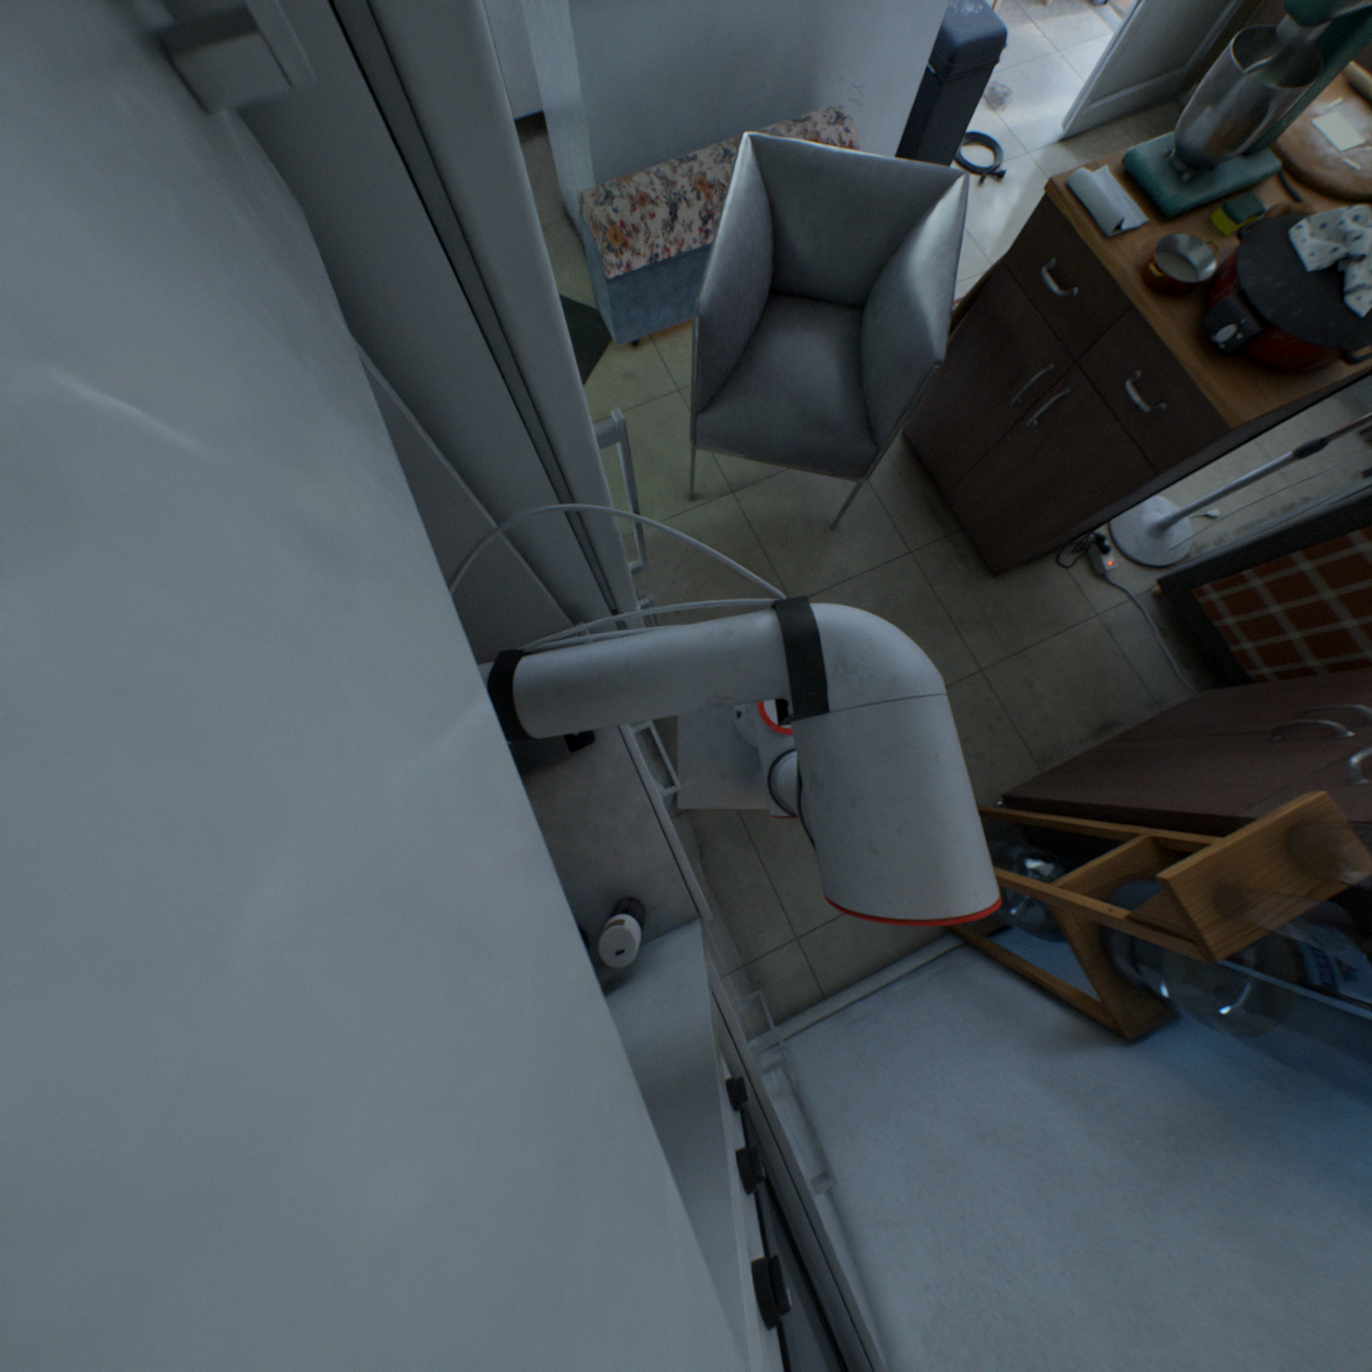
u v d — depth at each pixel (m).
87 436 0.054
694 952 0.533
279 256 0.140
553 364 0.338
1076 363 1.108
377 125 0.199
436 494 0.345
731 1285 0.190
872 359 1.186
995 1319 0.608
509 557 0.461
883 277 1.178
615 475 1.739
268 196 0.155
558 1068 0.093
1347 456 1.786
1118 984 0.881
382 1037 0.057
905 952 1.425
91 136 0.079
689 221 1.496
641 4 1.212
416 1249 0.050
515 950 0.097
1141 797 1.026
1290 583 1.281
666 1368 0.085
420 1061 0.061
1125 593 1.665
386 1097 0.054
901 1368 0.603
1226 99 0.836
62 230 0.064
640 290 1.633
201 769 0.050
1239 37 0.838
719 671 0.291
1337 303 0.816
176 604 0.056
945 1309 0.638
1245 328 0.848
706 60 1.364
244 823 0.052
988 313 1.248
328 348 0.147
